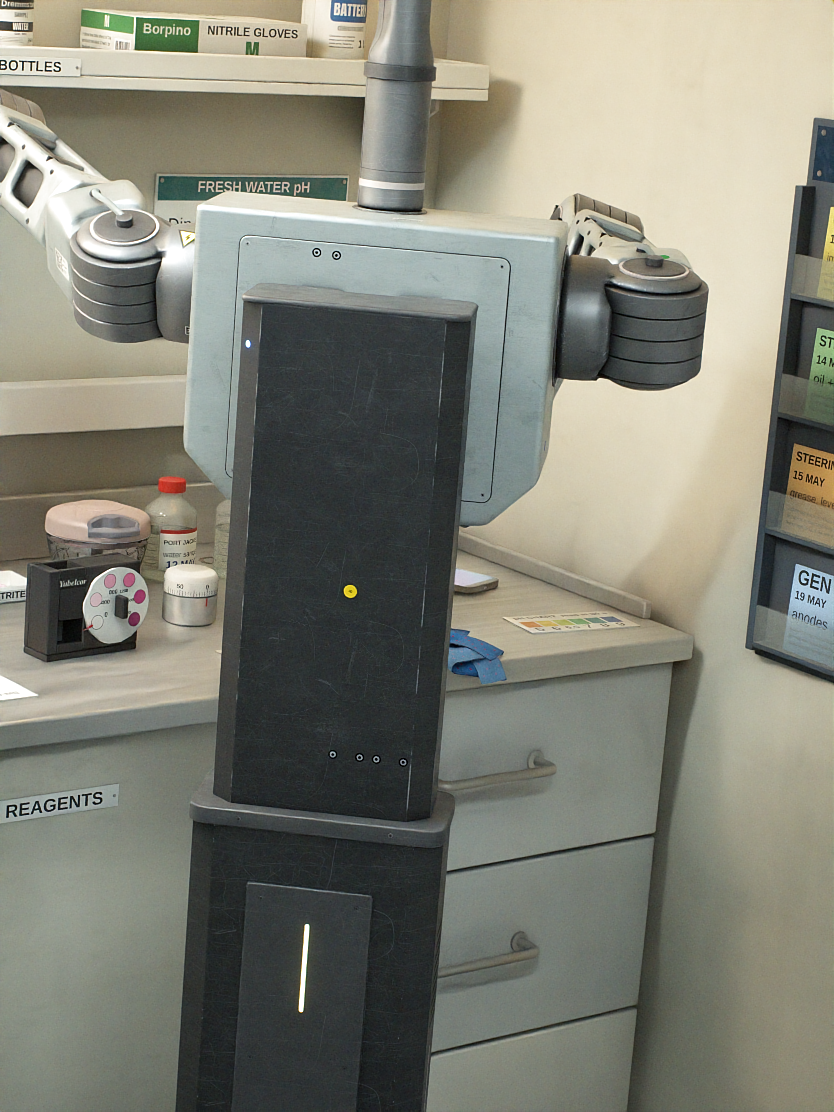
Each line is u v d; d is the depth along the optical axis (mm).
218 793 2396
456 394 2291
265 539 2325
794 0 2986
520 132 3392
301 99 3384
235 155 3345
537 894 3148
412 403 2284
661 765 3222
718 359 3130
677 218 3168
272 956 2392
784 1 2999
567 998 3218
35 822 2705
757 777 3131
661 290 2418
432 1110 3128
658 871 3286
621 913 3240
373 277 2380
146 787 2777
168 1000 2859
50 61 2969
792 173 3010
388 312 2269
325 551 2322
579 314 2425
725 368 3122
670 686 3242
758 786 3131
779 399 3014
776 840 3114
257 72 3134
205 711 2769
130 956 2815
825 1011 3070
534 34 3355
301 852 2369
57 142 2740
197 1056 2427
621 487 3287
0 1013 2734
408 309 2271
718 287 3121
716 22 3090
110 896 2782
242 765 2374
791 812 3090
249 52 3155
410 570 2317
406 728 2349
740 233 3084
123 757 2751
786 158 3015
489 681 2967
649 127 3196
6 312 3204
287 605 2336
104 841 2761
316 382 2289
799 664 3049
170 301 2467
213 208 2385
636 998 3290
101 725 2696
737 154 3078
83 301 2497
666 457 3216
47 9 3143
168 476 3396
